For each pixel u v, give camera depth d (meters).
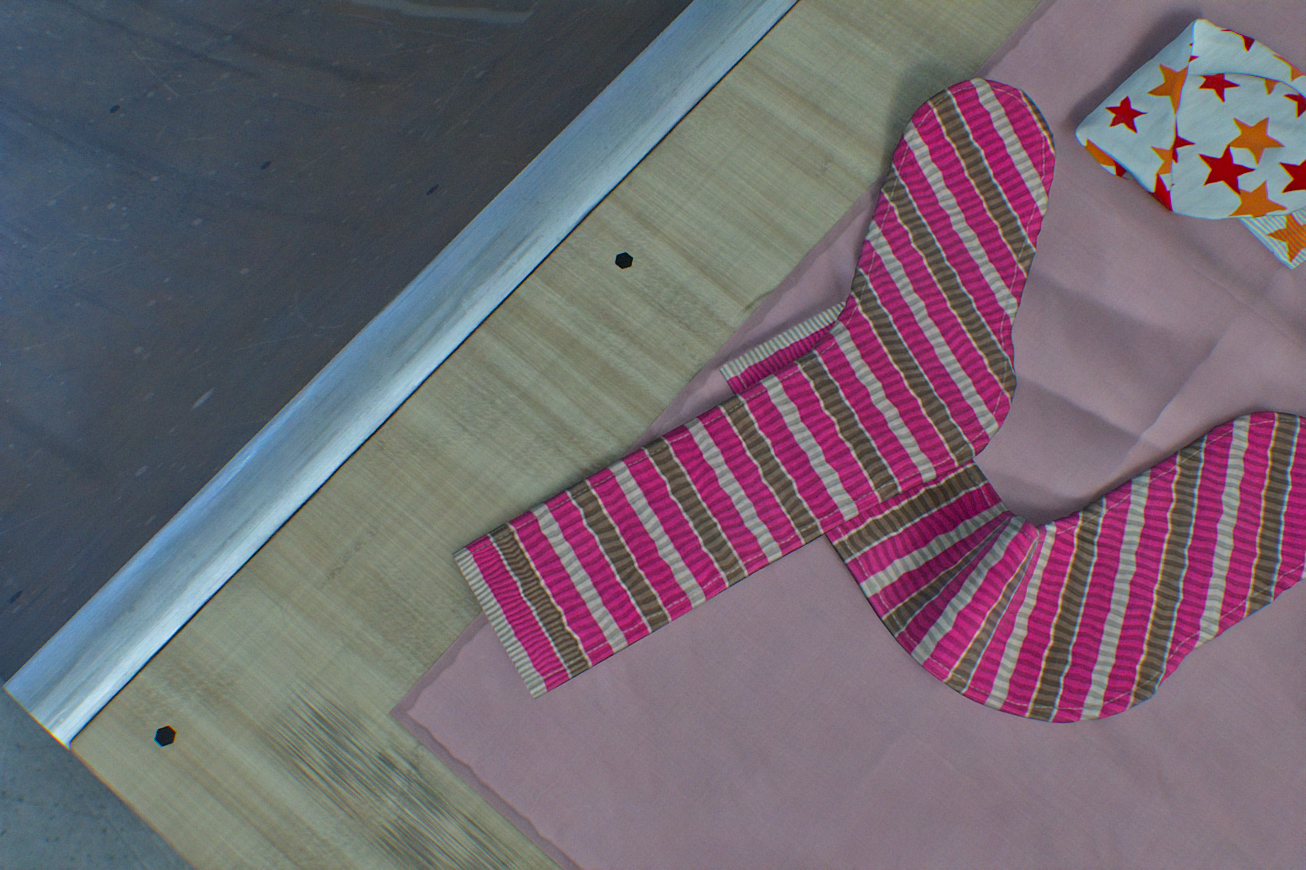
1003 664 0.770
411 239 0.917
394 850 0.748
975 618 0.757
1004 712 0.767
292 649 0.779
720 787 0.756
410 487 0.806
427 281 0.840
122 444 0.953
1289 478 0.802
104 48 1.386
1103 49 0.888
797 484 0.797
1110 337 0.832
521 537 0.792
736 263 0.846
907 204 0.852
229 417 0.883
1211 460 0.803
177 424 0.927
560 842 0.748
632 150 0.866
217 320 1.012
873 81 0.882
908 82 0.882
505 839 0.750
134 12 1.404
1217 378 0.824
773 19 0.896
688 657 0.777
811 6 0.898
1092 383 0.823
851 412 0.805
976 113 0.853
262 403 0.865
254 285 1.020
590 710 0.768
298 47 1.261
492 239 0.844
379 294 0.879
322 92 1.188
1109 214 0.840
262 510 0.797
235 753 0.762
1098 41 0.890
